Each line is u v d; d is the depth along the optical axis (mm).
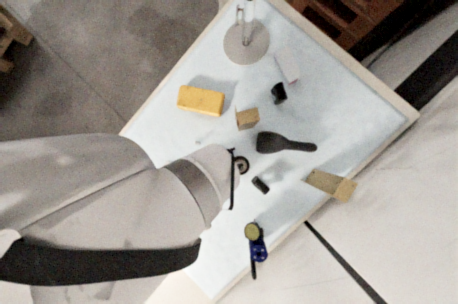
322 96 356
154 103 408
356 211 305
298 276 299
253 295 349
